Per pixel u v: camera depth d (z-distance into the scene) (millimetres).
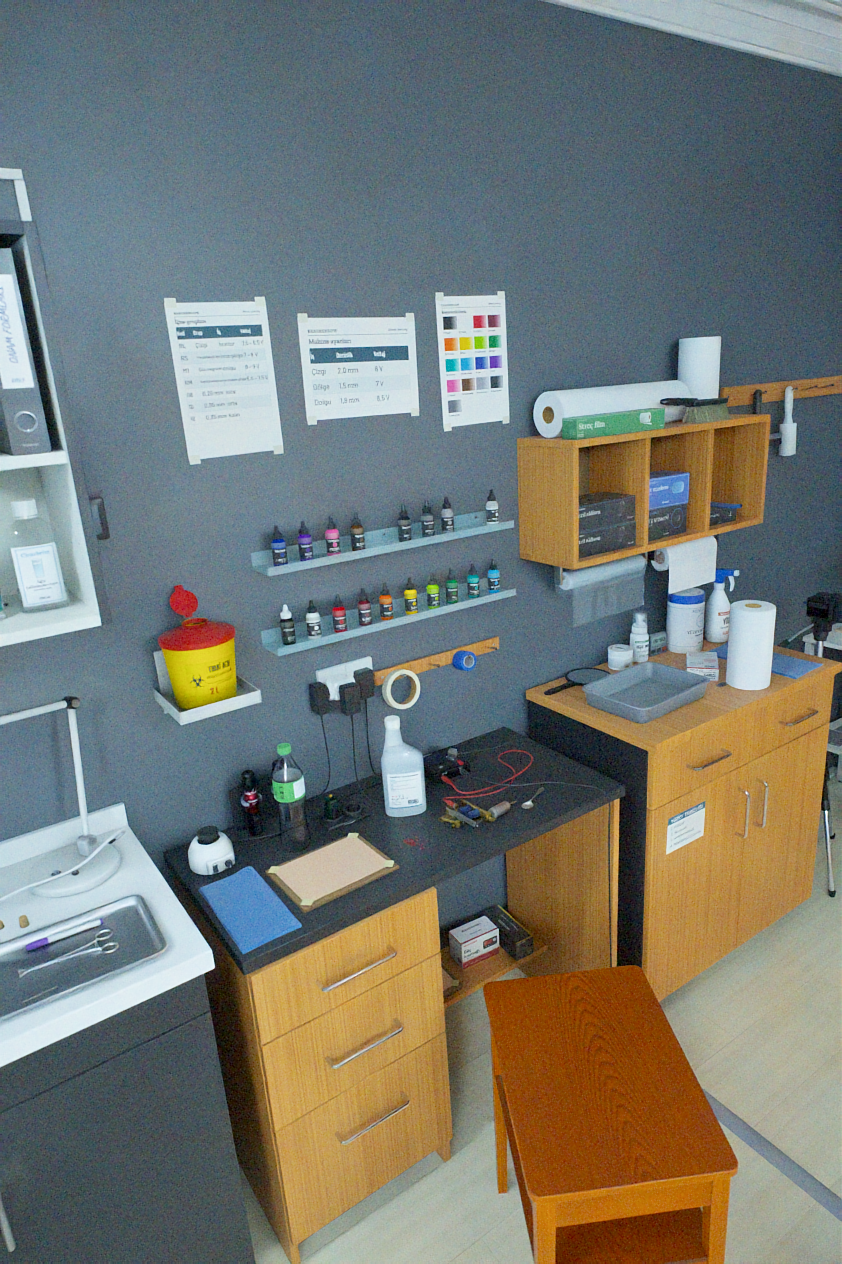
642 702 2171
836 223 2681
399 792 1863
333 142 1665
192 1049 1379
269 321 1673
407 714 2117
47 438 1232
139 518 1614
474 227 1900
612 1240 1379
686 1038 2221
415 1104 1781
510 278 1991
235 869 1722
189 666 1593
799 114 2456
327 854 1736
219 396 1649
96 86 1406
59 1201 1299
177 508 1652
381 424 1878
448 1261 1703
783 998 2337
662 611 2622
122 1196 1365
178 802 1802
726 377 2540
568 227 2056
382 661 2032
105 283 1484
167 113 1479
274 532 1730
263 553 1783
